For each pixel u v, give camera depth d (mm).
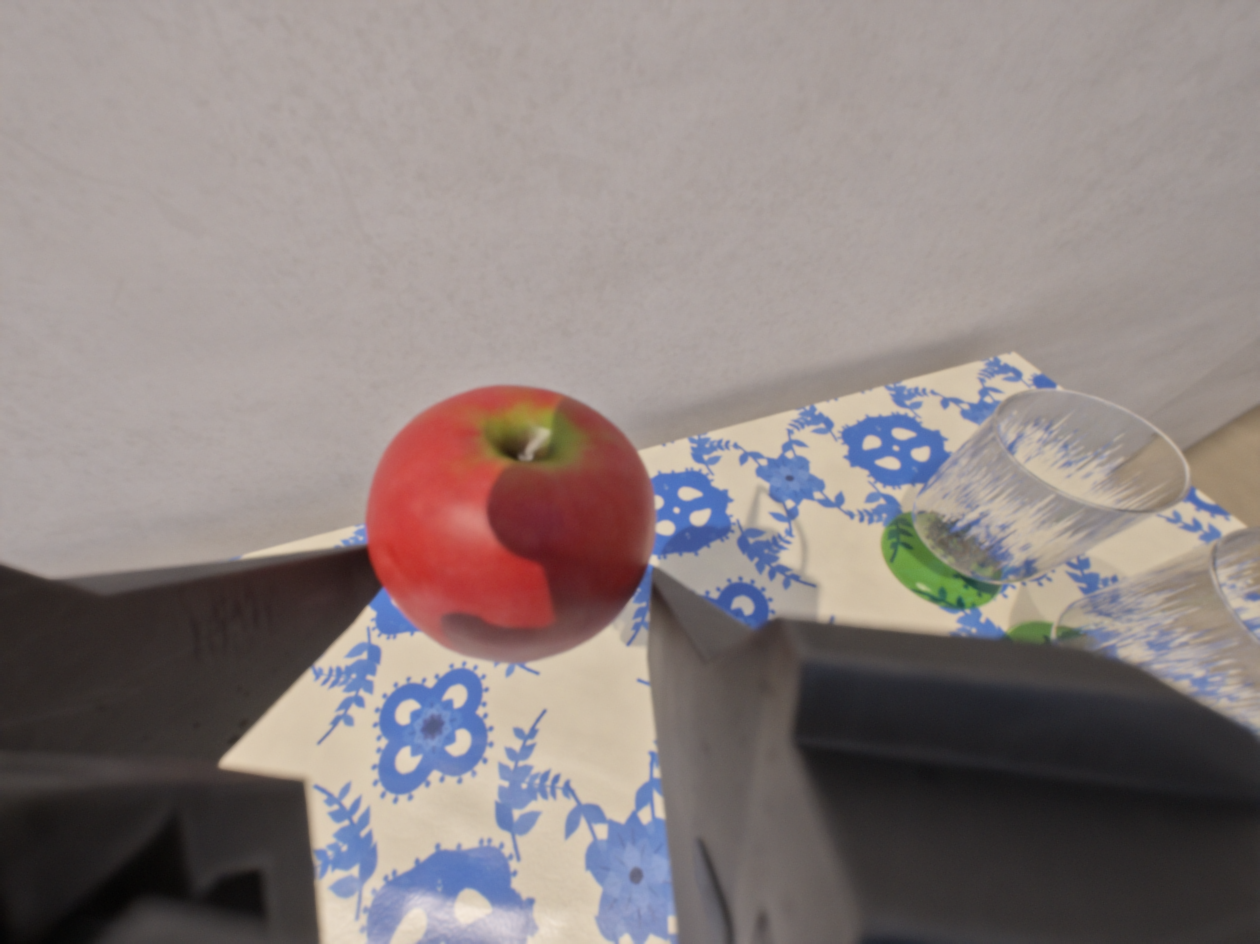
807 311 423
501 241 303
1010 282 463
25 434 325
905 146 322
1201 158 399
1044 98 320
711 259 354
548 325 364
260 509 447
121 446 352
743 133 288
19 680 53
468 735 311
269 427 373
